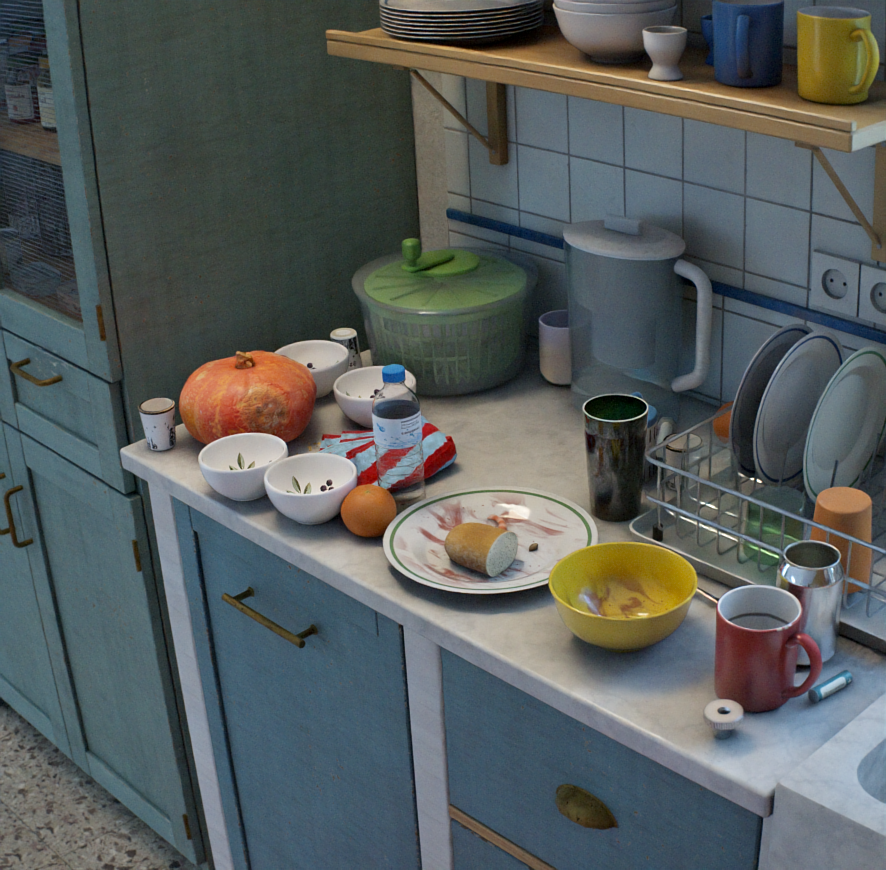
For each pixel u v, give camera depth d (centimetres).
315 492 181.1
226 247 209.6
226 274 211.0
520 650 151.0
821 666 134.8
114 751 252.1
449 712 166.8
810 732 135.6
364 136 221.1
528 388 208.6
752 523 166.6
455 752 168.7
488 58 176.9
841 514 148.9
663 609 153.0
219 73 199.8
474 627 155.3
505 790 163.9
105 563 226.9
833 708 138.6
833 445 166.8
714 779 132.4
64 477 225.7
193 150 200.8
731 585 158.6
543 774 157.6
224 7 197.0
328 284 224.8
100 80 187.3
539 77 171.8
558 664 148.4
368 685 179.0
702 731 137.0
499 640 152.9
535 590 161.2
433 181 228.6
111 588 228.4
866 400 169.1
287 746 200.2
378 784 185.6
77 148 189.1
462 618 157.0
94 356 204.3
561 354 205.3
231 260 210.9
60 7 181.1
